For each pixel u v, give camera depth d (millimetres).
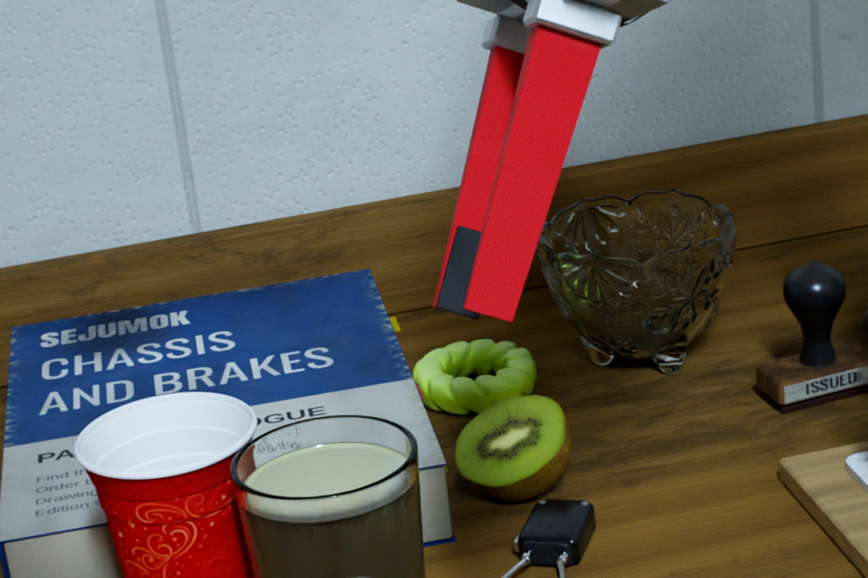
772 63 1342
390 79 1292
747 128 1353
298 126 1289
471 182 796
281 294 1249
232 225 1301
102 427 940
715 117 1346
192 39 1258
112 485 894
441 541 1028
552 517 1006
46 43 1240
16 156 1258
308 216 1288
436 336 1272
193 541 904
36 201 1270
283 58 1273
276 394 1113
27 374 1177
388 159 1309
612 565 989
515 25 798
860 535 962
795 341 1205
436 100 1303
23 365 1190
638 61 1322
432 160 1315
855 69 1356
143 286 1270
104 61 1251
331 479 881
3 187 1263
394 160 1310
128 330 1222
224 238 1272
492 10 823
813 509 1004
